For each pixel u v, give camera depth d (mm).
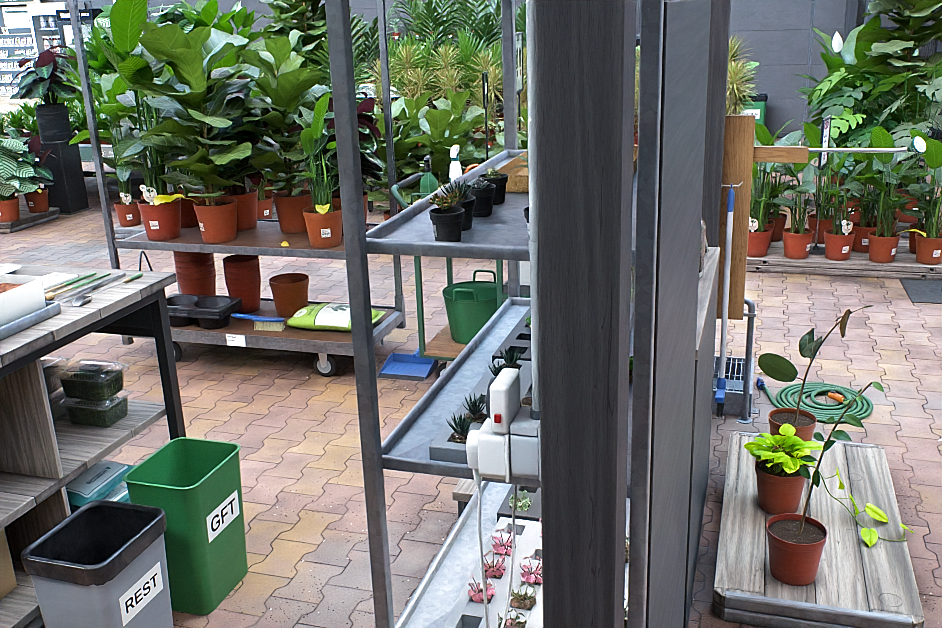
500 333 2079
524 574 1743
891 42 6853
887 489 3195
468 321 4324
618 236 1081
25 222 7965
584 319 1125
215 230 4493
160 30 4131
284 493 3483
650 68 1157
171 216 4593
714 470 3537
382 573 1533
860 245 6033
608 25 1010
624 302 1147
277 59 4500
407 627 1677
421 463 1475
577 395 1160
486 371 1788
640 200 1213
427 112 6336
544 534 1238
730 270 3720
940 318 5054
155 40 4178
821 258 5947
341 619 2757
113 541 2614
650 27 1142
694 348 2132
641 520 1360
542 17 1028
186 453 2958
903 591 2655
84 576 2278
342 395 4338
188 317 4738
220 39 4479
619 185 1062
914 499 3288
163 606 2554
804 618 2614
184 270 4884
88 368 2991
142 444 3919
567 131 1059
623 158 1062
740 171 3589
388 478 3565
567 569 1245
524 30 8270
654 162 1192
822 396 4143
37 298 2590
